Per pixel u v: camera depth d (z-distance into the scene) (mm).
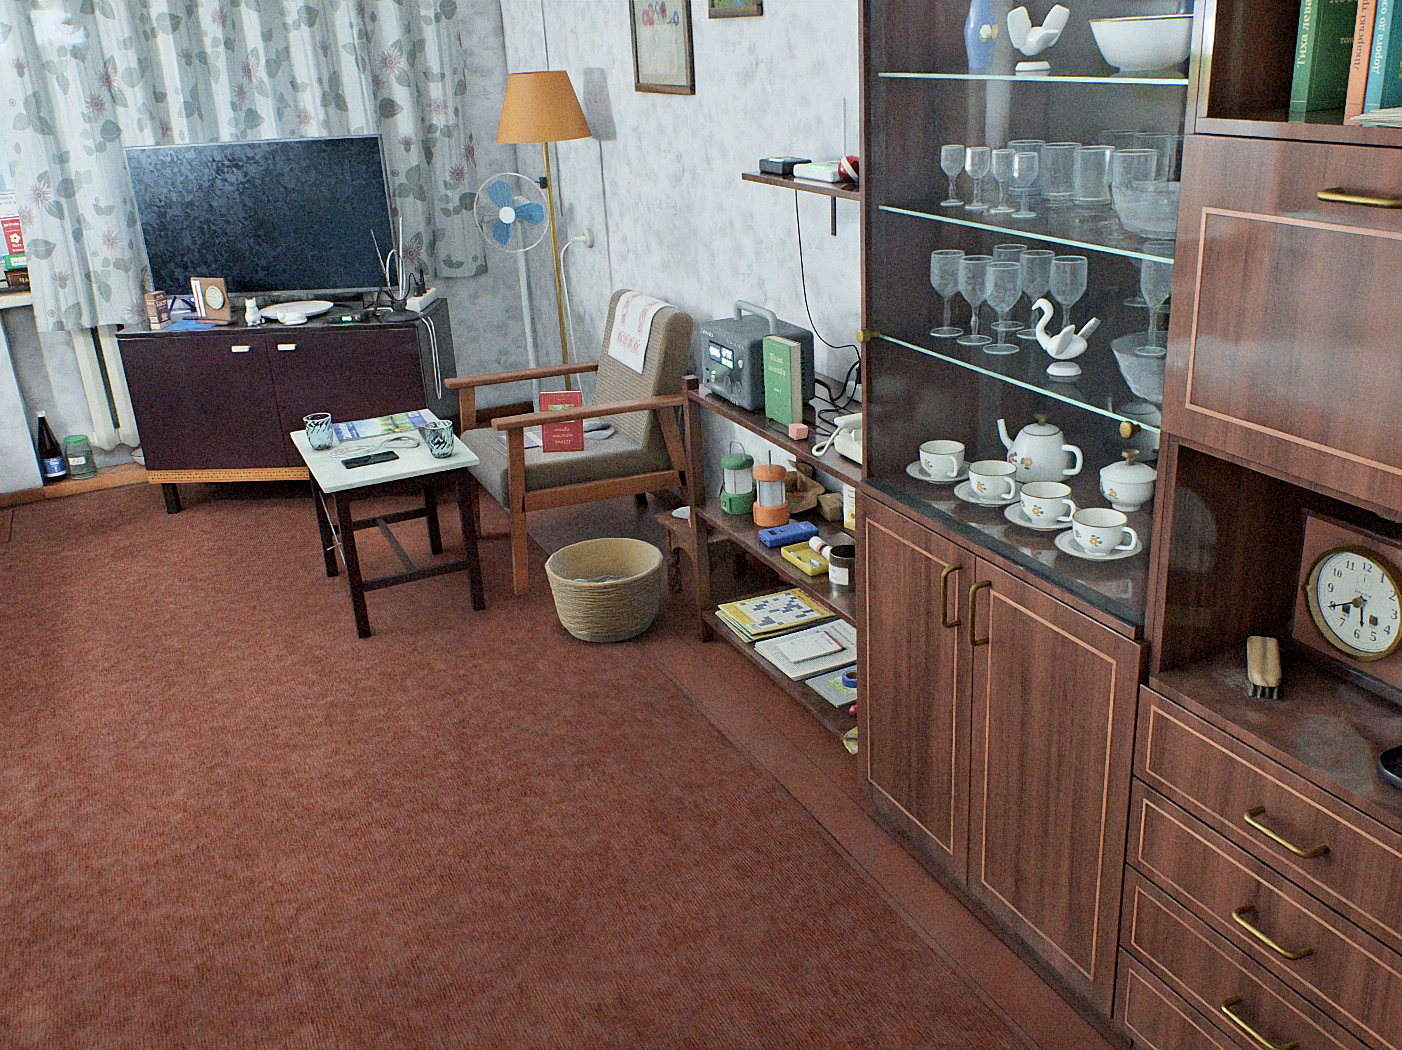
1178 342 1680
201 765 3186
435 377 4677
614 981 2387
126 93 4730
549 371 4404
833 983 2351
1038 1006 2276
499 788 3015
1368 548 1741
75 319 4917
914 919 2510
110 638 3905
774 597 3637
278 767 3157
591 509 4726
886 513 2451
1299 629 1882
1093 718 2003
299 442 4003
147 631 3937
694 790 2963
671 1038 2246
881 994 2318
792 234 3478
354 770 3125
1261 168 1505
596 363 4483
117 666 3725
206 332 4603
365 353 4582
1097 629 1950
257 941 2550
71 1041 2320
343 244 4703
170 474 4829
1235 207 1551
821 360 3475
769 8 3343
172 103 4821
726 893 2609
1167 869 1916
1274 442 1570
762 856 2716
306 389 4652
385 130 5232
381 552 4434
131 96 4724
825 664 3268
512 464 3881
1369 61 1477
